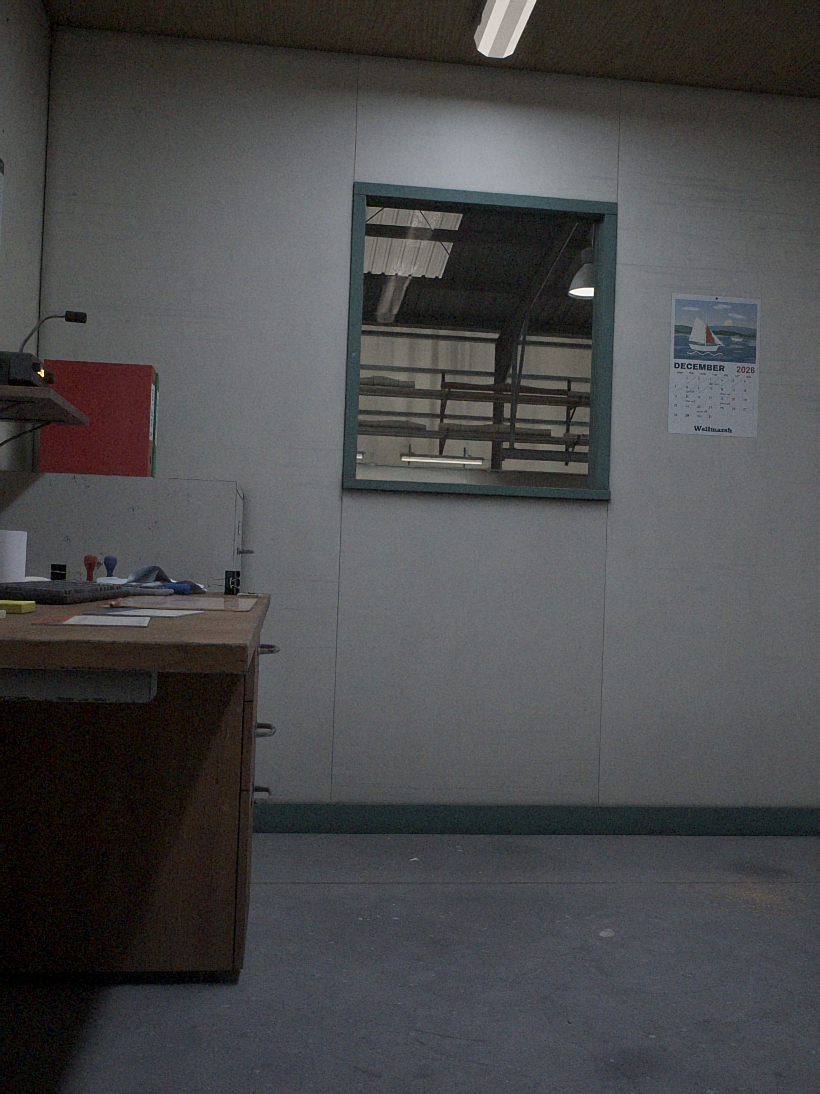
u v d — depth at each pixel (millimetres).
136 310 3145
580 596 3294
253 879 2681
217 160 3183
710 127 3378
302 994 1970
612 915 2497
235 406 3175
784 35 3042
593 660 3295
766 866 2981
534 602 3276
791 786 3367
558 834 3258
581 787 3282
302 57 3221
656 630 3322
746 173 3390
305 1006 1916
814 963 2228
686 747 3327
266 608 1828
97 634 887
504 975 2099
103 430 2825
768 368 3386
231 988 1986
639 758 3307
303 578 3190
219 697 2002
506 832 3238
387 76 3253
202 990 1971
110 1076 1630
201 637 896
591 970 2143
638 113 3349
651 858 3022
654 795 3311
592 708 3292
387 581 3221
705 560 3347
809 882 2838
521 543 3275
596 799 3288
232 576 2210
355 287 3219
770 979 2129
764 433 3380
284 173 3208
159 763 1986
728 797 3340
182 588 2100
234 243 3185
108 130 3146
